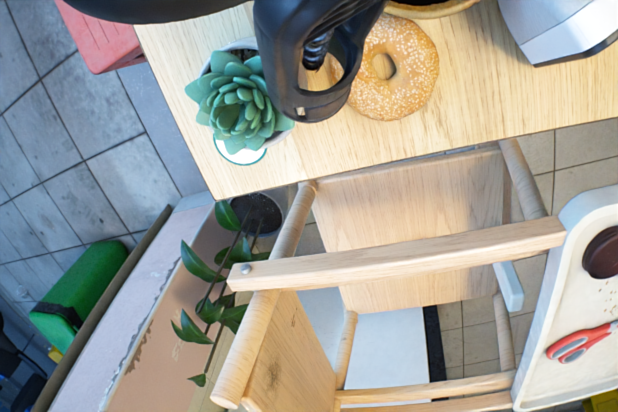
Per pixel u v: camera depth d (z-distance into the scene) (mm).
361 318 1028
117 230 1481
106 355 689
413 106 268
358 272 328
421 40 238
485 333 1556
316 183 563
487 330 1541
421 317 951
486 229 312
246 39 226
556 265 298
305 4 56
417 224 581
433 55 243
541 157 1018
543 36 171
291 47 67
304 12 57
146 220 1413
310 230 1316
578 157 990
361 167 334
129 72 1043
